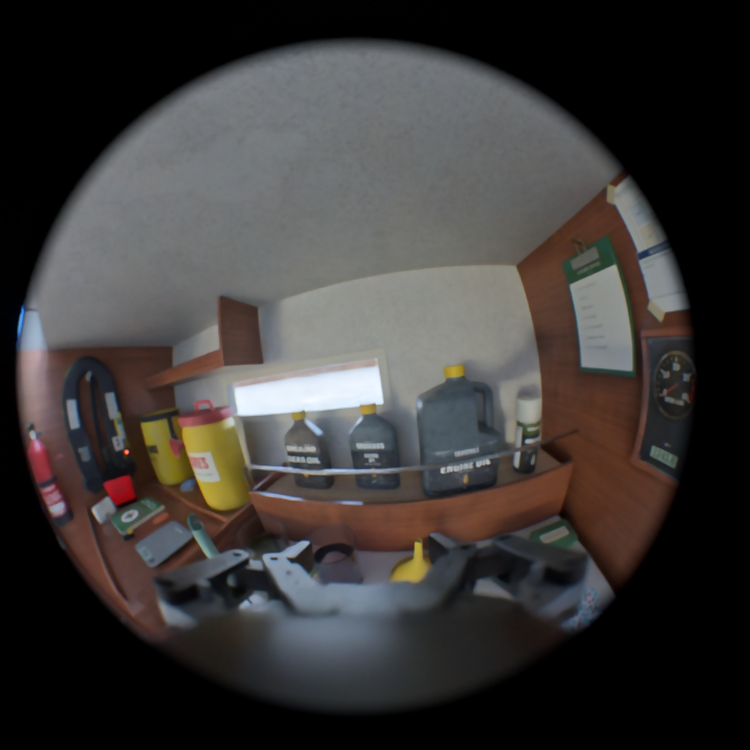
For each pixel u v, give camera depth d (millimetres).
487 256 423
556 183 104
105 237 83
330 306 600
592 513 163
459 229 316
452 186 195
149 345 662
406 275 543
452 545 74
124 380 520
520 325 464
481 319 496
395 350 558
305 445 491
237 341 537
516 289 460
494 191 183
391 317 558
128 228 107
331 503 392
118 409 444
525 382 467
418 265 505
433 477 378
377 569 324
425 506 346
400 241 376
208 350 743
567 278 246
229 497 454
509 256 402
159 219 136
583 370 251
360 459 474
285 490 504
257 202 199
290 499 415
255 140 93
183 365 526
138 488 447
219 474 448
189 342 783
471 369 509
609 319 155
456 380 388
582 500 213
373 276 567
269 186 175
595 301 182
